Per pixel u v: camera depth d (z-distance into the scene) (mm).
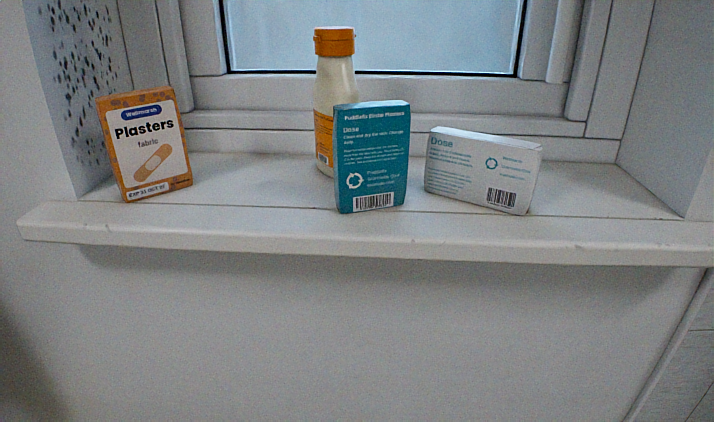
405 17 472
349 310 427
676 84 357
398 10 469
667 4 361
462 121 460
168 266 416
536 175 334
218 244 335
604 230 329
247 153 495
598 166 460
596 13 392
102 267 425
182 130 380
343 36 356
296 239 327
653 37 389
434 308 417
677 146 358
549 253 317
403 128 332
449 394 484
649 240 314
